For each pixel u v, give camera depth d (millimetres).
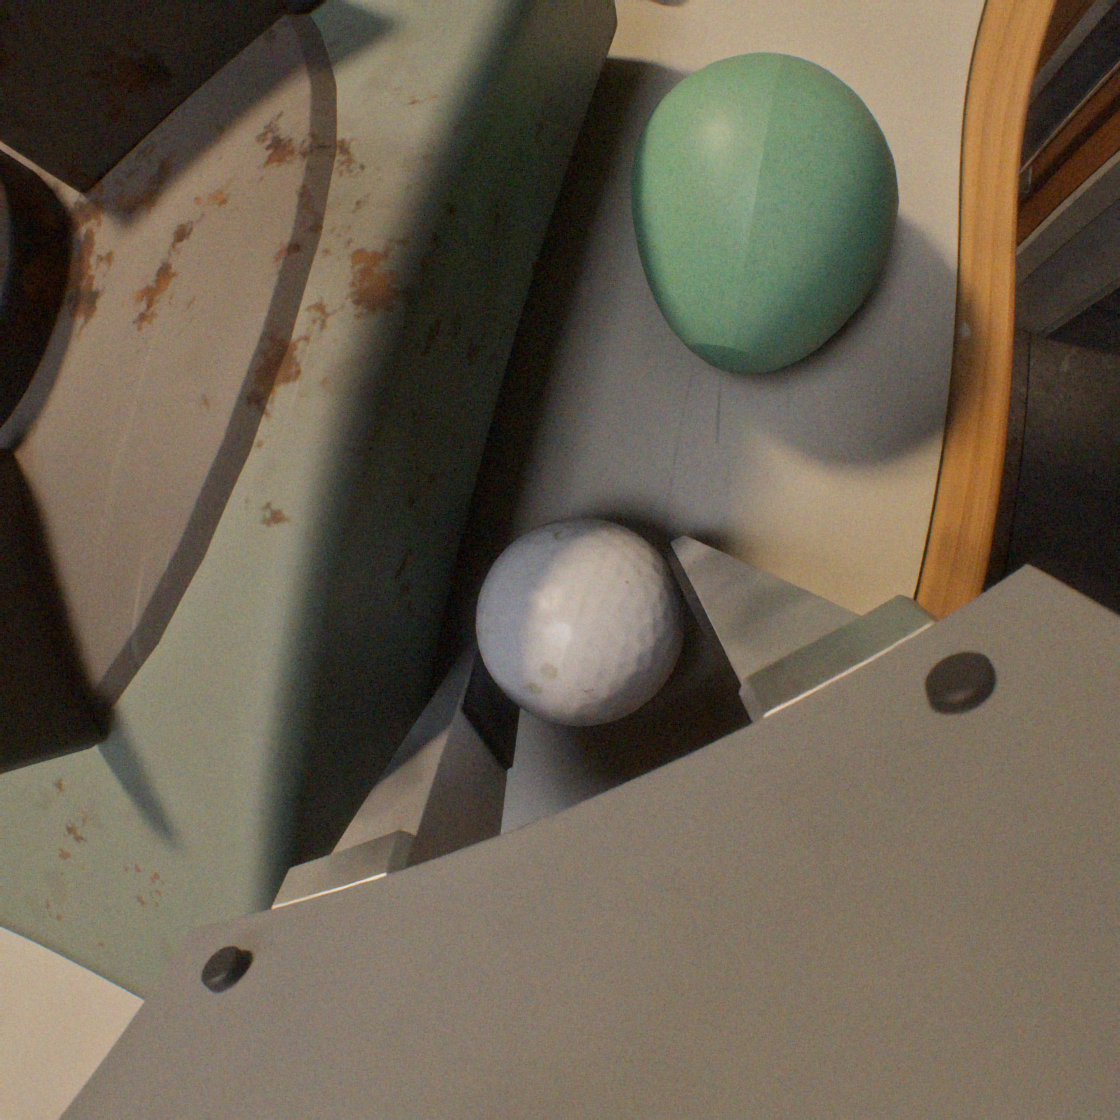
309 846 105
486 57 94
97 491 99
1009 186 149
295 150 94
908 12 154
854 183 105
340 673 106
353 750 117
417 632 137
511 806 168
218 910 96
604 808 60
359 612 109
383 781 108
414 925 55
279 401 95
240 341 94
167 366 97
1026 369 919
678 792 57
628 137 167
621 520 165
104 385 100
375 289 94
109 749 100
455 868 62
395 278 95
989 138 150
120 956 100
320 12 98
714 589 114
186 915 97
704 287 120
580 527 133
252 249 94
